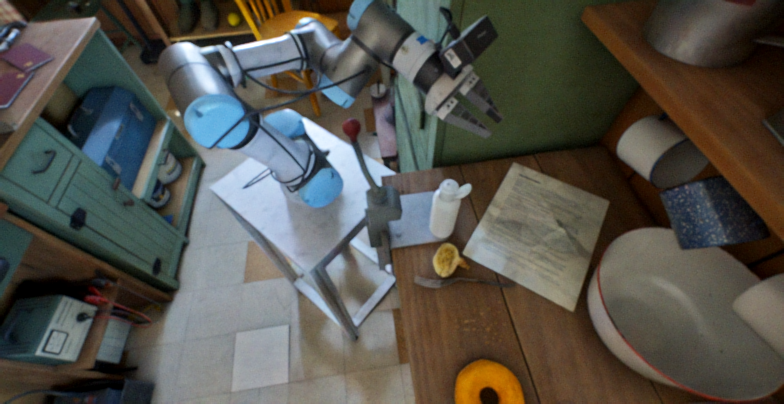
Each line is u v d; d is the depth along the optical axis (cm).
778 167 30.9
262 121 48.7
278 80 239.2
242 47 50.4
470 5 48.1
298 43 52.8
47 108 131.0
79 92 144.6
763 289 35.4
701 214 40.4
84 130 127.9
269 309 146.3
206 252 162.8
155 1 247.4
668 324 55.0
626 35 43.9
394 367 132.0
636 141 48.4
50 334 98.0
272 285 152.5
